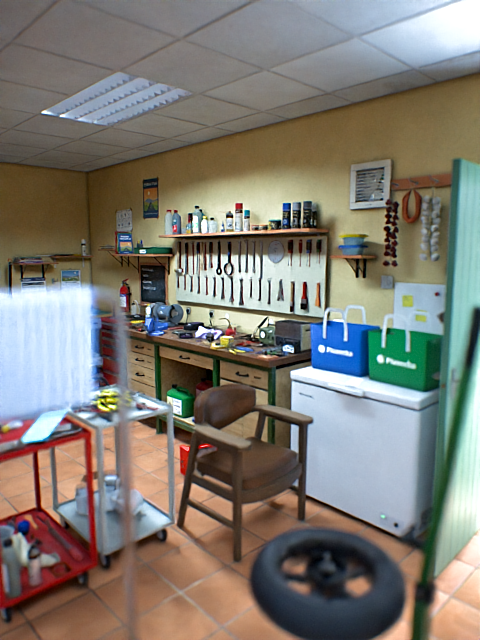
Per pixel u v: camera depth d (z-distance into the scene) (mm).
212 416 2900
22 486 3407
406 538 1246
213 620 2165
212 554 2646
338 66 2723
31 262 5723
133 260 5702
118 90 3184
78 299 899
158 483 3464
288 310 3984
